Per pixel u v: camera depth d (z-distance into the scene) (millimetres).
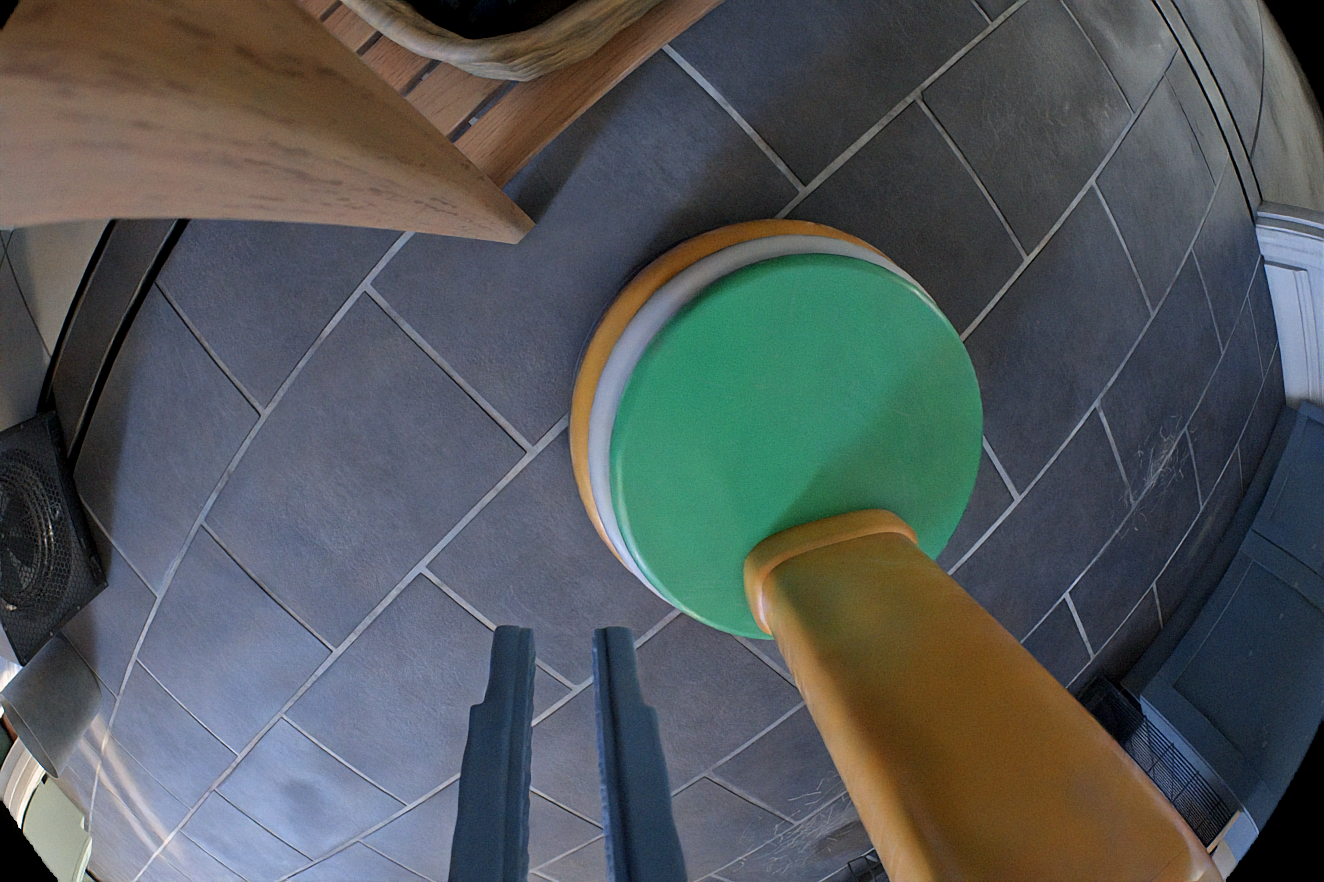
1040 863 148
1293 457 683
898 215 627
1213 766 486
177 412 601
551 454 659
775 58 573
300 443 629
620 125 580
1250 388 767
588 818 811
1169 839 110
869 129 601
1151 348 706
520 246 603
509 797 108
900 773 241
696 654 740
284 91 78
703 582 507
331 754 747
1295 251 550
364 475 645
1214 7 530
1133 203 645
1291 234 544
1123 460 748
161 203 69
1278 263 647
